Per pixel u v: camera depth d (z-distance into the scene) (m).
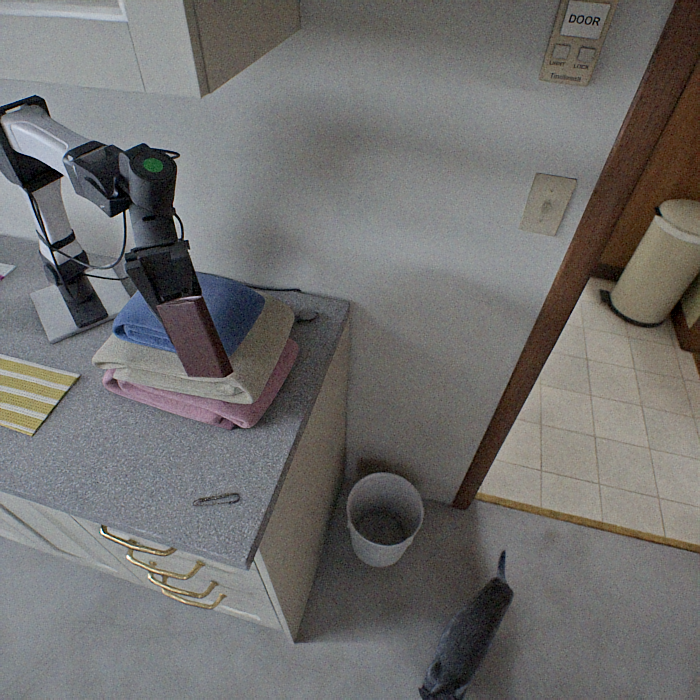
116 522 0.727
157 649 1.378
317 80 0.758
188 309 0.565
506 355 1.100
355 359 1.256
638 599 1.504
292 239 1.016
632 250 2.474
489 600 1.311
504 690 1.331
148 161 0.561
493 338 1.072
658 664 1.378
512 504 1.719
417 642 1.412
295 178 0.904
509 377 1.152
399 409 1.370
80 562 1.370
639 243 2.435
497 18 0.633
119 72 0.495
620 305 2.397
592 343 2.297
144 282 0.575
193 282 0.636
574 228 0.828
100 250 1.204
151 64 0.479
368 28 0.683
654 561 1.588
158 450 0.815
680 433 1.949
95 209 1.101
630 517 1.695
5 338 0.986
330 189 0.902
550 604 1.491
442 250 0.937
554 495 1.750
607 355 2.245
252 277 1.132
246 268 1.116
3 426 0.838
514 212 0.837
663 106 0.646
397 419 1.409
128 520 0.729
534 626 1.447
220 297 0.807
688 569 1.570
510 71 0.676
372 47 0.701
